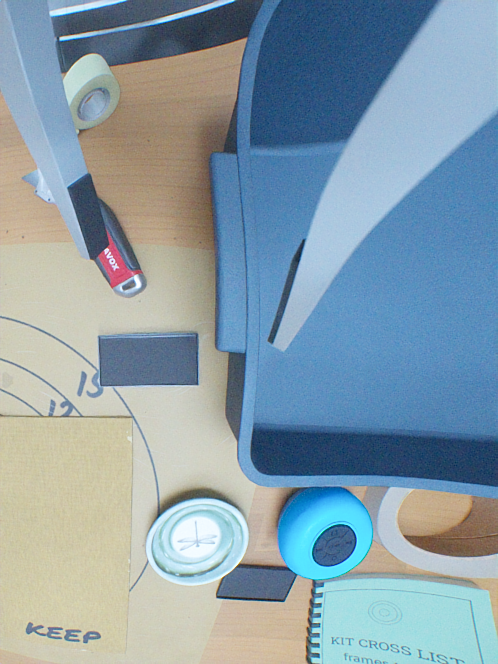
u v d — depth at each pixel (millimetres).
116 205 268
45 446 310
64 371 300
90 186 94
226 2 235
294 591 292
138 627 332
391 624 271
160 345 274
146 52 265
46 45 60
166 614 323
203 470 292
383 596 267
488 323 221
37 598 343
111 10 238
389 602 267
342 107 193
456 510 250
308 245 53
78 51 268
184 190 255
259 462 204
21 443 314
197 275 266
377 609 271
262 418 271
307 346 253
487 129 207
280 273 248
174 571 295
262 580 289
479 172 210
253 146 227
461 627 260
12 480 322
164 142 248
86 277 284
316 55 166
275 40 158
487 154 208
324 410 258
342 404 254
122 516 308
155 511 306
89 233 107
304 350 255
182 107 239
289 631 301
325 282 57
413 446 218
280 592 288
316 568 230
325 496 232
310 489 255
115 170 262
